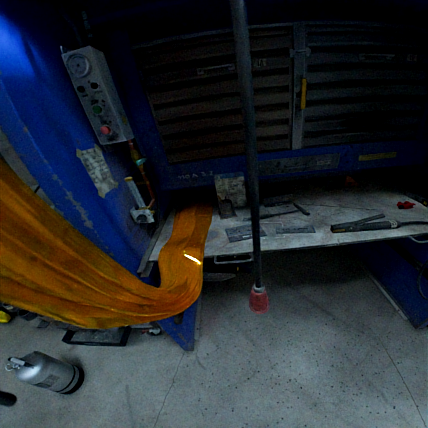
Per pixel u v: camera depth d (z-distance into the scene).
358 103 0.740
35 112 0.336
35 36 0.315
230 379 0.972
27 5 0.267
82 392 0.957
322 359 0.991
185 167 0.916
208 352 1.118
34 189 0.757
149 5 0.449
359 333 1.078
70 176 0.420
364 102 0.737
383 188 0.972
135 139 0.739
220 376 0.992
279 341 1.120
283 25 0.571
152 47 0.652
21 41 0.285
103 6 0.410
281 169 0.920
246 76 0.253
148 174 0.833
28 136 0.325
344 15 0.530
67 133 0.424
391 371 0.863
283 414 0.795
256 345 1.119
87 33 0.430
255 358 1.054
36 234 0.662
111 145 0.591
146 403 0.900
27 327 1.385
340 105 0.747
